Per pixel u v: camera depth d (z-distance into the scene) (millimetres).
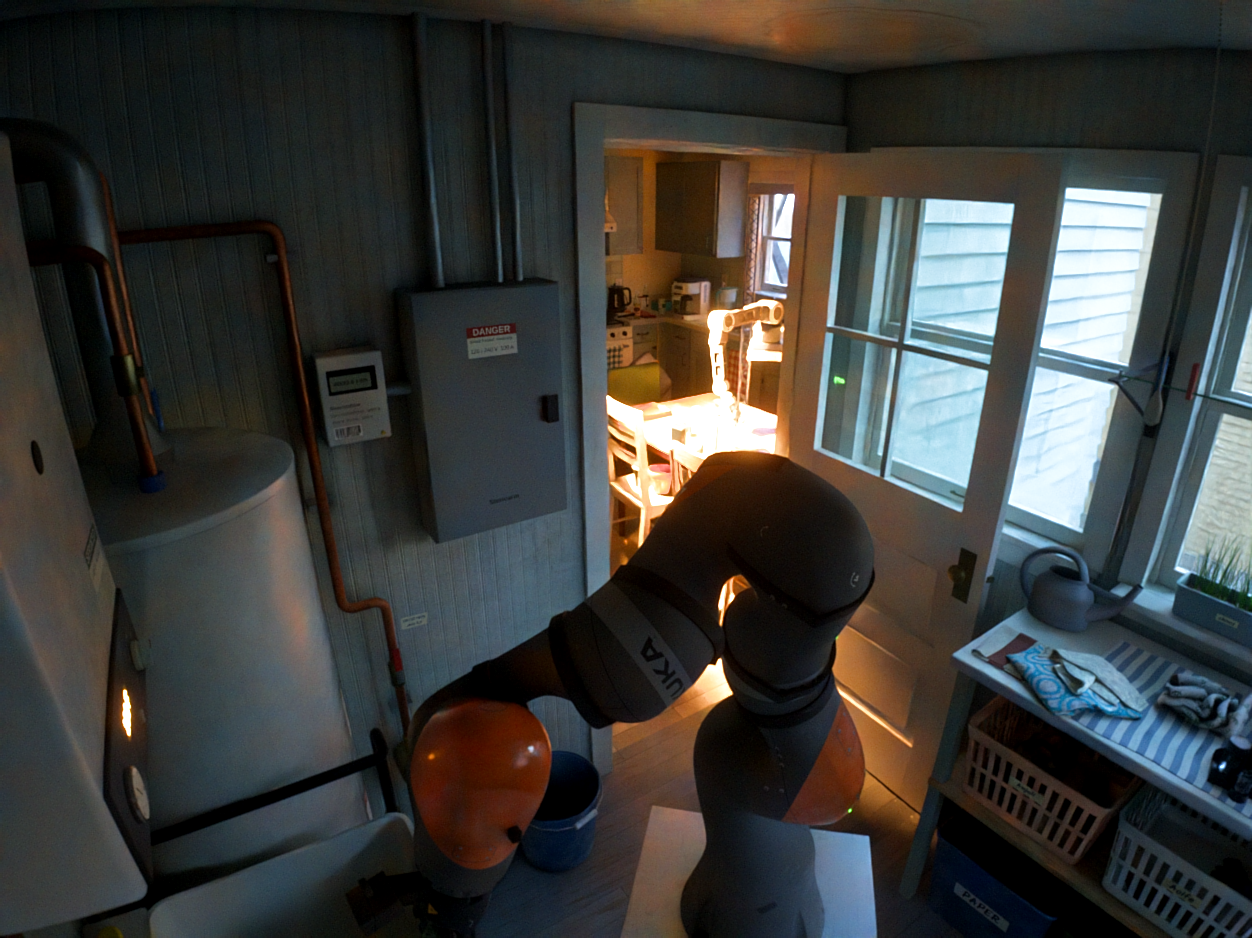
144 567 919
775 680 793
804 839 1016
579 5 1321
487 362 1586
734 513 714
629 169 5521
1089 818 1598
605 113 1656
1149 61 1384
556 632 667
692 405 3995
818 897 1067
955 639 1986
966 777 1703
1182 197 1392
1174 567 1631
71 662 528
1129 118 1454
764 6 1312
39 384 623
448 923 657
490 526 1725
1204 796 1175
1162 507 1566
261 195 1318
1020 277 1618
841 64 1915
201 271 1299
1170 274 1451
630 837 2167
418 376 1514
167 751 1015
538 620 2050
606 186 5447
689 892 1096
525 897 1958
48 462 604
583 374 1853
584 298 1783
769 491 701
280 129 1299
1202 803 1169
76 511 680
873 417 2344
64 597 557
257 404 1437
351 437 1505
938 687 2070
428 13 1348
